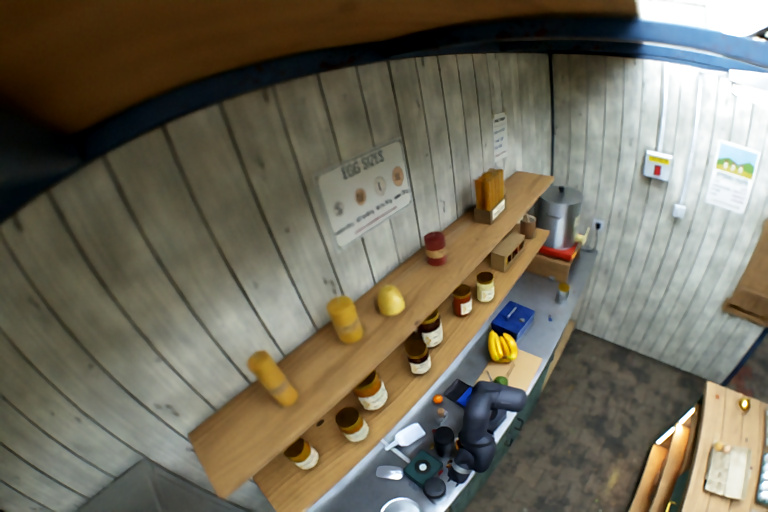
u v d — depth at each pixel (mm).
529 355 1424
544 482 1534
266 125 530
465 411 825
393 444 1181
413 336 1113
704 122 996
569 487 1451
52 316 318
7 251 239
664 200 1407
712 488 589
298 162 609
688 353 1676
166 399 516
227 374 622
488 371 1409
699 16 722
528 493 1506
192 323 534
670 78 1016
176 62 241
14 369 261
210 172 484
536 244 1417
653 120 1222
